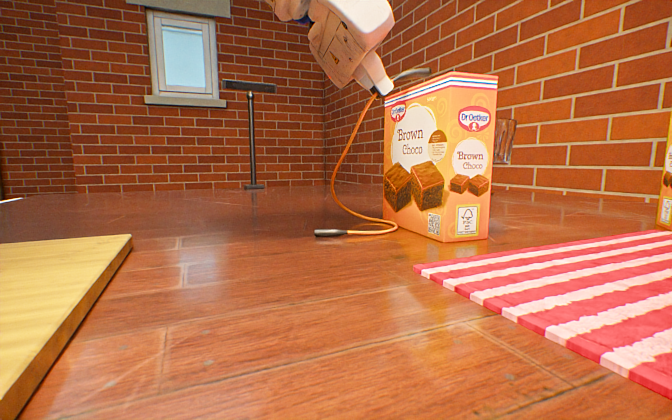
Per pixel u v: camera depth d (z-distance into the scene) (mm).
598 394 131
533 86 1204
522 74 1241
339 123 2838
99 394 133
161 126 2675
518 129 1271
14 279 218
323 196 864
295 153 3106
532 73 1205
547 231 431
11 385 117
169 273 275
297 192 977
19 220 530
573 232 425
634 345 158
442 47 1626
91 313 204
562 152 1123
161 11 2607
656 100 887
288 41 2946
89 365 152
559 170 1136
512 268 271
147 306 213
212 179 2870
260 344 168
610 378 141
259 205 694
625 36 941
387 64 2090
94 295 216
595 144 1029
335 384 138
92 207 677
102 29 2450
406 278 261
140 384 139
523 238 393
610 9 971
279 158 3057
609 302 206
